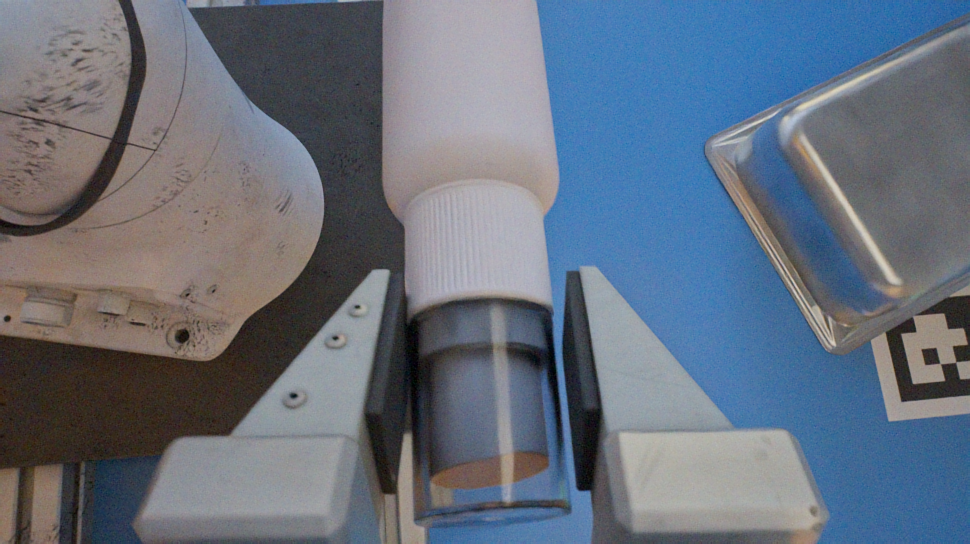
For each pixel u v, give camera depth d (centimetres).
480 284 9.6
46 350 40.5
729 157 50.8
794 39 54.0
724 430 7.2
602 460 7.4
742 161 49.7
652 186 50.3
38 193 24.0
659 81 52.4
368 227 43.4
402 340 9.9
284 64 45.7
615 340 8.8
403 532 39.8
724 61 53.1
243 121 32.2
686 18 53.8
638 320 9.1
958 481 46.5
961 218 43.7
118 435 39.6
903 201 43.7
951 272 43.2
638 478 6.8
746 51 53.4
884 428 47.1
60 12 20.0
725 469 6.8
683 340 47.7
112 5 21.2
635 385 8.1
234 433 7.7
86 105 21.3
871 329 48.5
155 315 40.3
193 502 6.6
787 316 48.5
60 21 19.9
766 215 49.5
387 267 42.9
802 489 6.6
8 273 34.1
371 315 9.3
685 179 50.6
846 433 46.8
